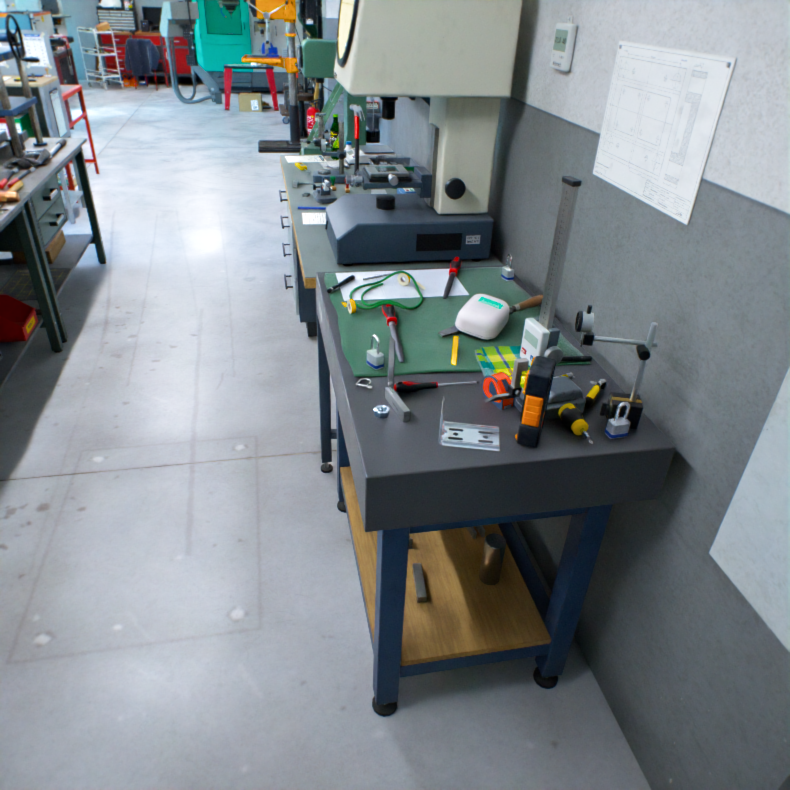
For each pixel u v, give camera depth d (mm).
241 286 4092
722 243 1181
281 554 2178
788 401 779
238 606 1990
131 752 1602
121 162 6732
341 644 1888
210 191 5924
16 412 2826
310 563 2149
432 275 1978
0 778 1539
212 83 10214
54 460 2556
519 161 2073
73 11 11374
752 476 848
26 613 1939
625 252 1502
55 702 1705
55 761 1577
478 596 1782
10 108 3283
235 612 1970
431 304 1791
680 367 1331
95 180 6099
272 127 8695
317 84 7726
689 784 1409
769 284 1078
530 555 2216
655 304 1401
